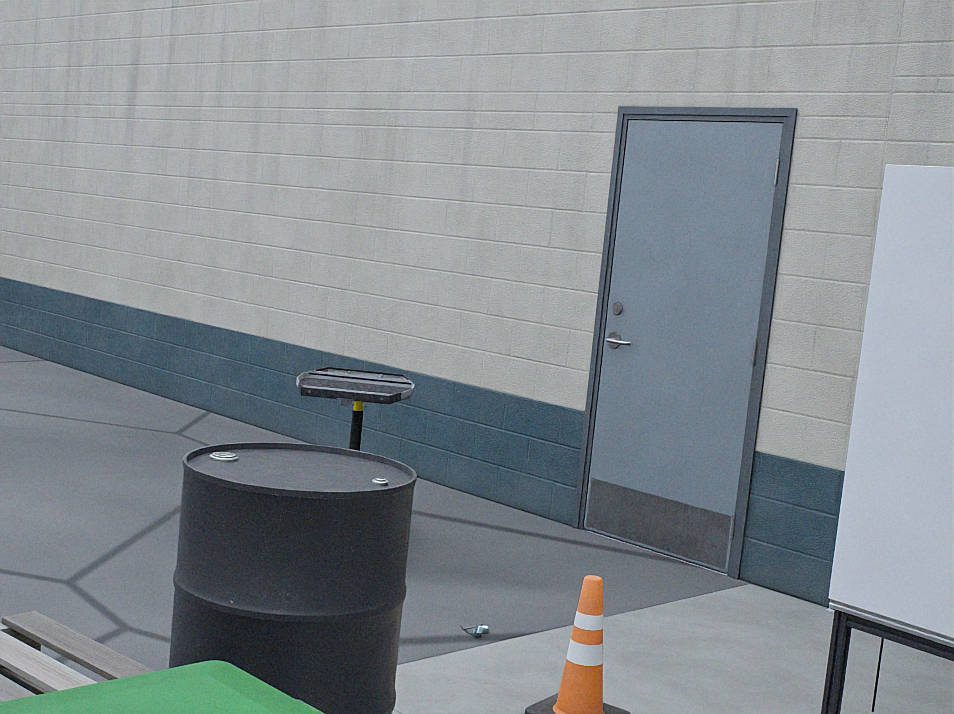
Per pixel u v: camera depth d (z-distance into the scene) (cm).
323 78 816.4
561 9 673.6
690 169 615.9
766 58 585.7
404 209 762.3
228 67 891.6
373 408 783.5
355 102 794.0
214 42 903.8
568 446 672.1
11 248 1131.5
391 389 590.7
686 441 618.5
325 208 815.8
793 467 577.1
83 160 1038.5
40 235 1092.5
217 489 299.2
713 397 607.3
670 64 624.0
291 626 297.9
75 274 1049.2
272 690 175.0
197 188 920.2
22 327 1117.3
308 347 829.4
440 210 740.2
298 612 297.4
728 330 601.2
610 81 650.5
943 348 275.8
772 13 583.4
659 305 629.5
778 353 582.2
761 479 589.0
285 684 299.4
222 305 898.6
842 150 558.9
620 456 647.3
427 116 747.5
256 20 867.7
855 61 554.3
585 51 662.3
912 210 280.8
